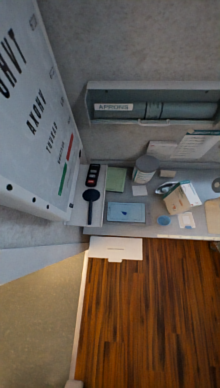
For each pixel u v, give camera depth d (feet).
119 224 2.453
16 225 0.864
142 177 2.449
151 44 1.108
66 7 0.950
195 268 4.689
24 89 0.588
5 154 0.510
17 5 0.523
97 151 2.494
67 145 1.121
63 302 4.440
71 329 4.187
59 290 4.562
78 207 1.787
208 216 2.453
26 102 0.605
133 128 1.944
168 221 2.391
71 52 1.179
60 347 4.044
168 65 1.234
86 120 1.851
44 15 0.989
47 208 0.853
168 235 2.362
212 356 3.888
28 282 4.671
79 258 4.898
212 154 2.420
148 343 4.024
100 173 1.962
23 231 0.935
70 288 4.575
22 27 0.555
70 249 1.865
